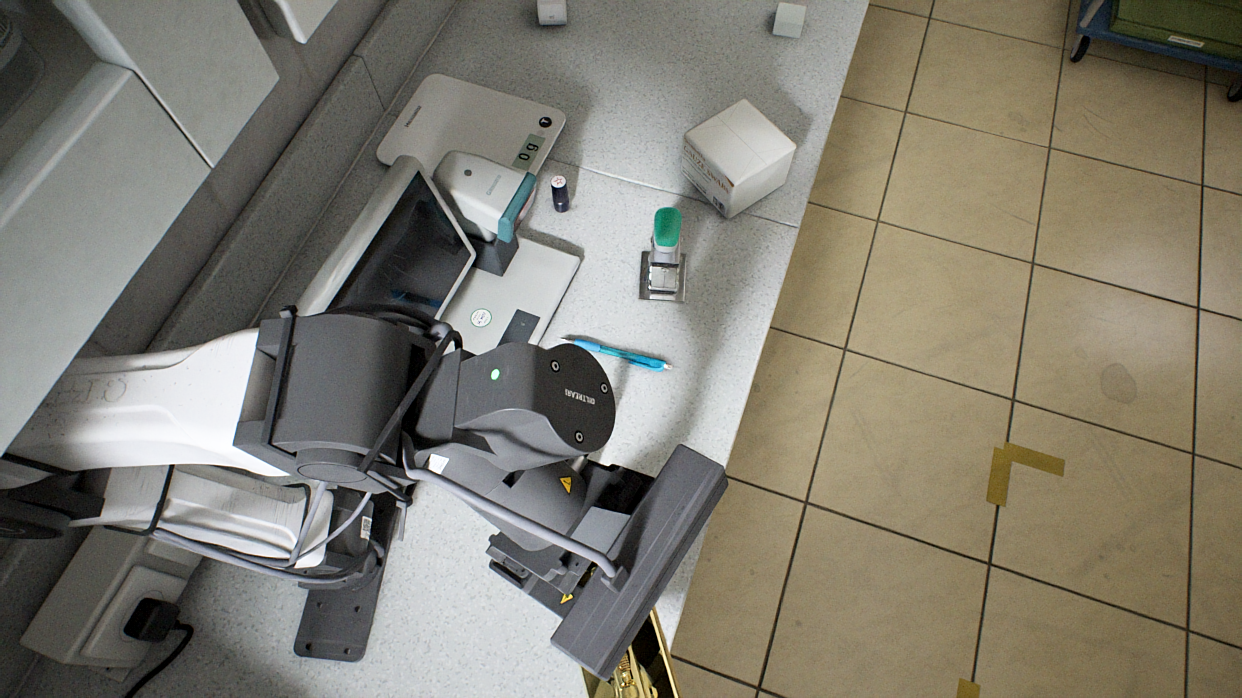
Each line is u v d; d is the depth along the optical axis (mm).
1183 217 2040
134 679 737
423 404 382
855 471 1745
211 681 735
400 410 356
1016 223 2038
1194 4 2131
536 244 925
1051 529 1682
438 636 751
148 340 791
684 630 1599
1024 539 1673
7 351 277
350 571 615
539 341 878
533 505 425
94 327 310
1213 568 1642
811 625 1600
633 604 367
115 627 679
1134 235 2017
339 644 739
